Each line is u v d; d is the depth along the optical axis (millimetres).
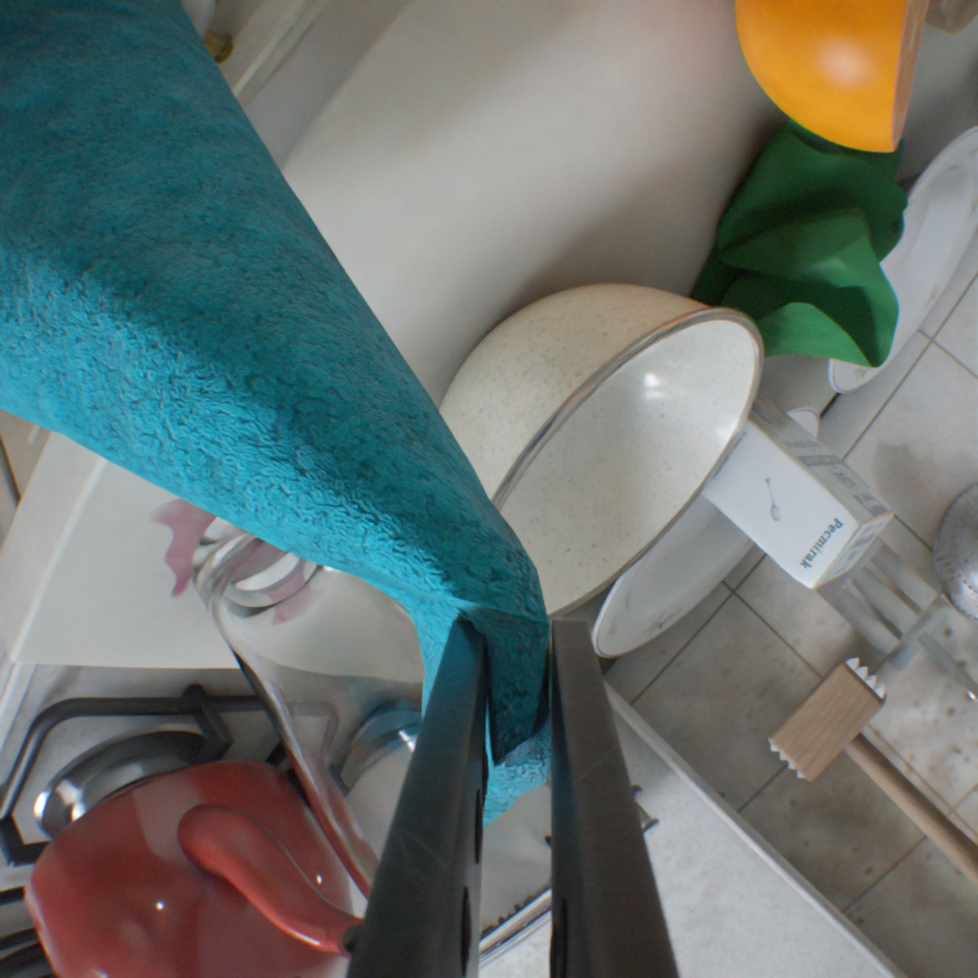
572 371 260
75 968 316
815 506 355
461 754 65
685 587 641
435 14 200
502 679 97
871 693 575
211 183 124
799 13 217
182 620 306
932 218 537
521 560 99
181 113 136
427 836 51
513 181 268
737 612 727
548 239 302
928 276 571
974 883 517
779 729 607
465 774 63
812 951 589
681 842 659
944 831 536
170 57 152
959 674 554
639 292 288
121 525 252
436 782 60
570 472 395
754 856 628
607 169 295
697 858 650
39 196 118
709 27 270
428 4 196
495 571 96
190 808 362
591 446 395
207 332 103
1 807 344
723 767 709
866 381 589
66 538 238
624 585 510
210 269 110
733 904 629
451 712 74
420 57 208
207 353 102
